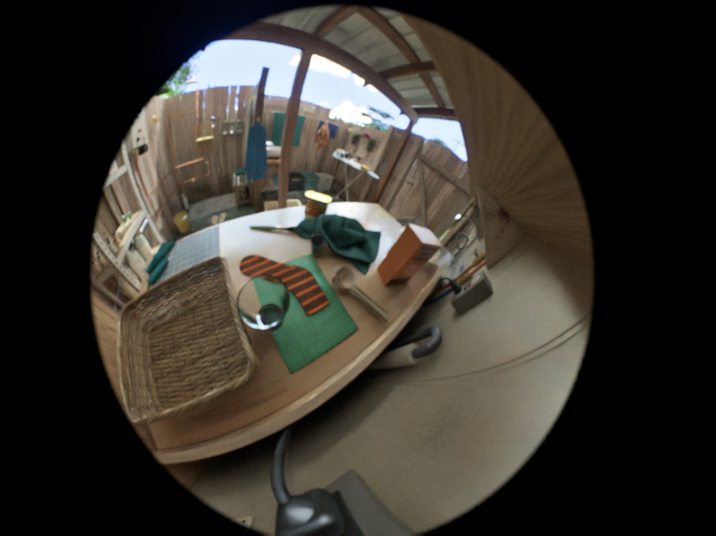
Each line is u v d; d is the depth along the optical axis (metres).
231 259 0.307
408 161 1.460
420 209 1.732
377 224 0.664
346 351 0.281
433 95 0.591
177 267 0.216
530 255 0.118
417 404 0.150
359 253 0.430
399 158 1.630
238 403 0.148
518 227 0.178
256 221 0.417
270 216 0.454
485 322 0.170
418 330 0.481
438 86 0.440
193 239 0.281
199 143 0.812
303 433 0.232
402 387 0.227
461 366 0.146
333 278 0.356
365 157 2.085
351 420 0.215
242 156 1.519
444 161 1.156
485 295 0.220
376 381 0.341
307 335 0.273
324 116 1.699
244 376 0.124
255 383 0.184
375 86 0.603
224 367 0.170
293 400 0.191
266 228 0.401
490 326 0.149
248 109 0.695
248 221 0.406
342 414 0.259
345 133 2.140
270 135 1.530
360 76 0.494
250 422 0.136
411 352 0.258
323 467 0.099
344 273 0.348
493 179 0.141
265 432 0.113
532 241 0.122
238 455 0.140
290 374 0.219
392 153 1.673
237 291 0.270
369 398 0.270
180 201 1.112
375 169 1.944
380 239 0.552
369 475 0.065
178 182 0.938
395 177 1.834
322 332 0.288
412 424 0.117
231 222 0.378
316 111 1.545
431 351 0.213
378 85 0.590
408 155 1.415
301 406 0.158
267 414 0.158
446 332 0.285
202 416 0.095
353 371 0.216
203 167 1.147
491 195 0.223
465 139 0.109
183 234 1.060
